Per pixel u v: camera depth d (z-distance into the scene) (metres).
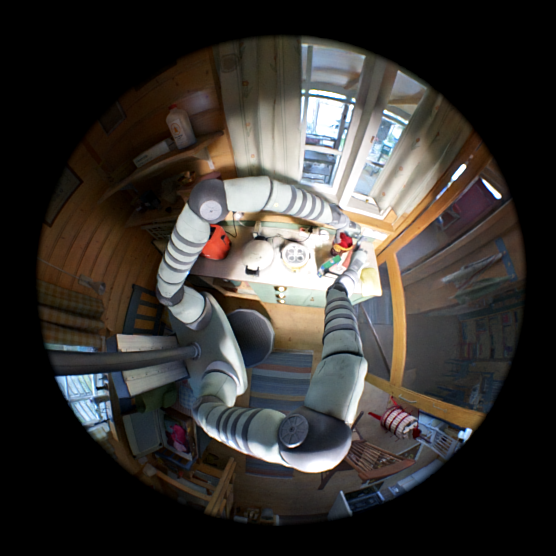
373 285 0.776
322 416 0.110
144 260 0.887
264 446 0.101
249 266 0.775
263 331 1.287
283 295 1.080
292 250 0.832
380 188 0.471
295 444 0.083
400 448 0.675
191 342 0.517
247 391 1.271
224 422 0.165
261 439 0.111
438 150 0.157
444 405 0.175
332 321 0.265
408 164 0.274
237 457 0.854
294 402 1.219
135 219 0.589
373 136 0.284
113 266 0.568
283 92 0.178
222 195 0.222
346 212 0.701
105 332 0.465
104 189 0.328
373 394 1.186
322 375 0.162
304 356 1.421
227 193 0.226
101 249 0.443
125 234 0.635
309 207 0.324
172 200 0.557
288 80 0.137
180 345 0.514
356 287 0.794
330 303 0.332
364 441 0.674
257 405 1.202
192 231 0.248
